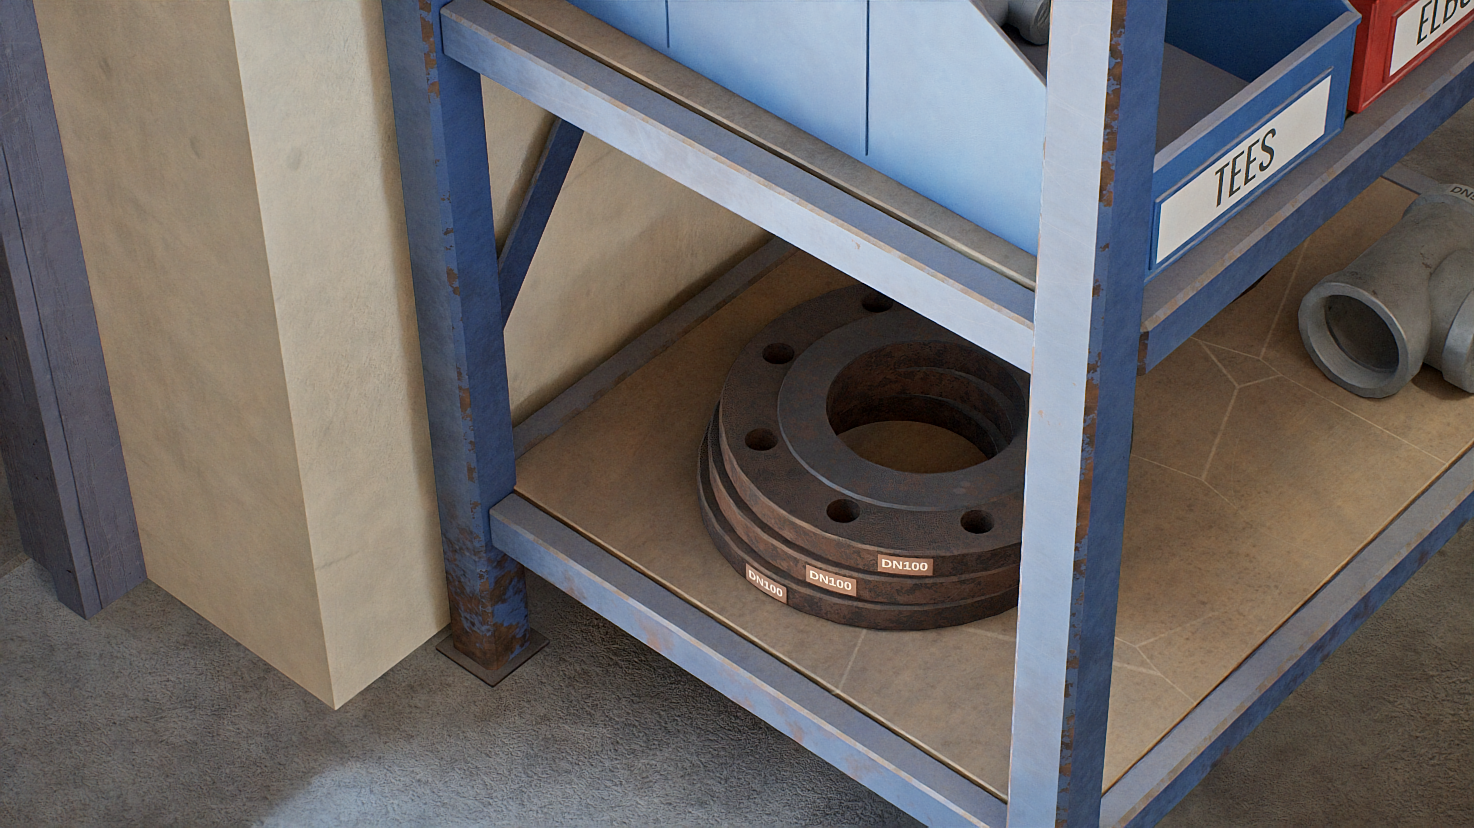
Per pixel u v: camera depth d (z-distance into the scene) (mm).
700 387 1846
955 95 1389
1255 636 1695
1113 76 1255
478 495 1769
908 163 1435
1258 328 1874
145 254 1712
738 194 1470
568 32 1537
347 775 1809
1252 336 1869
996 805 1616
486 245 1672
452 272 1663
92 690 1861
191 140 1614
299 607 1808
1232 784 1791
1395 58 1475
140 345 1772
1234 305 1889
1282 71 1393
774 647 1696
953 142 1406
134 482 1870
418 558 1841
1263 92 1386
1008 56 1352
